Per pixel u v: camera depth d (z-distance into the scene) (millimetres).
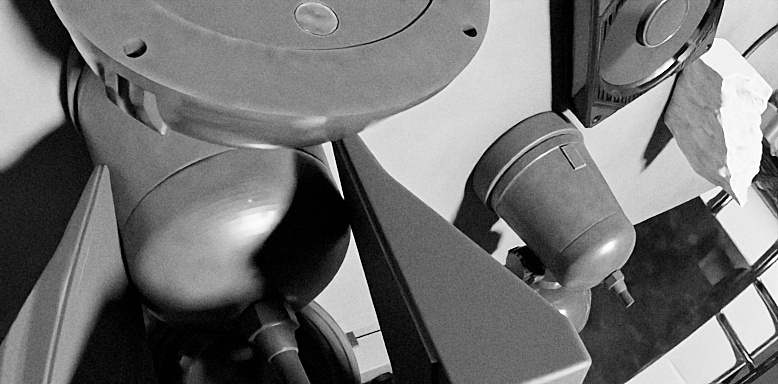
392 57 71
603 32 224
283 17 67
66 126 165
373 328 1996
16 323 80
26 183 173
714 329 1198
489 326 74
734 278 1131
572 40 248
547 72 276
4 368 73
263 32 65
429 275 83
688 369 1255
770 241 1101
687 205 1245
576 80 270
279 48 64
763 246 1106
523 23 235
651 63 282
